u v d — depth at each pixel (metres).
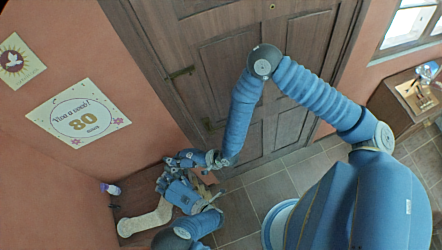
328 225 0.580
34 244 0.546
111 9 0.455
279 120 1.406
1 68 0.398
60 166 0.862
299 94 0.614
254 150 1.685
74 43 0.488
